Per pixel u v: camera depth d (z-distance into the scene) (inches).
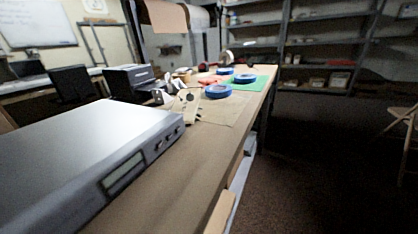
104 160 9.33
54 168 8.96
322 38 107.50
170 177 10.82
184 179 10.58
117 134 11.85
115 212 8.84
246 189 47.00
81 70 80.30
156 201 9.27
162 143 12.20
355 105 91.72
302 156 57.67
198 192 9.62
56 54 95.00
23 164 9.44
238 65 48.48
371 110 85.07
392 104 89.67
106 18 116.78
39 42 87.51
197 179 10.51
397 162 52.22
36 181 8.16
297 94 113.74
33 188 7.77
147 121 13.45
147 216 8.51
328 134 68.52
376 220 37.20
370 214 38.47
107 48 120.73
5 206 6.97
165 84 25.74
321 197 43.19
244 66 46.29
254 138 53.26
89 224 8.34
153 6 27.97
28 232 6.07
